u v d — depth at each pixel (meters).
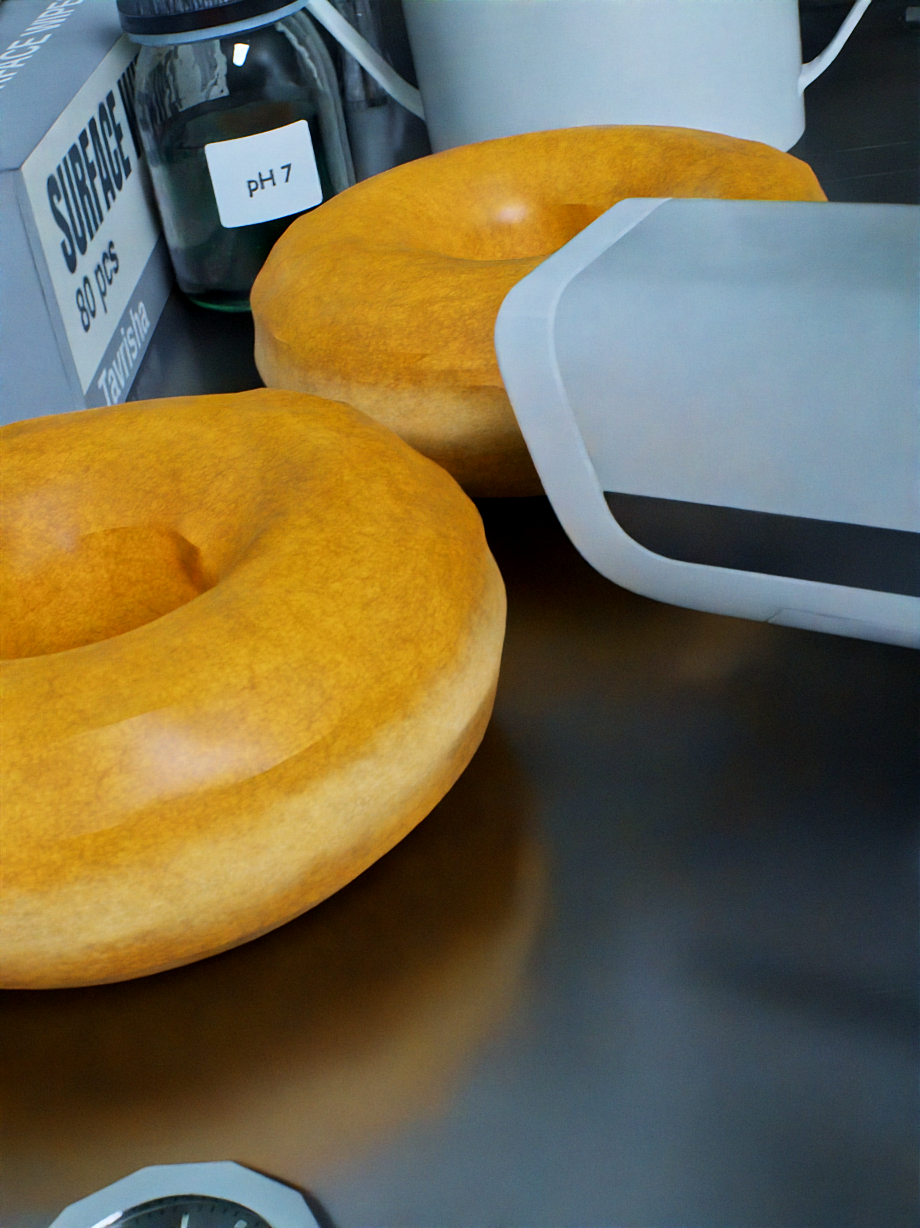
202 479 0.226
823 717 0.218
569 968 0.188
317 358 0.269
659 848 0.202
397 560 0.198
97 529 0.230
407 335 0.261
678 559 0.197
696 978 0.183
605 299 0.192
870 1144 0.160
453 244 0.303
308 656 0.184
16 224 0.295
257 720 0.180
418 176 0.310
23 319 0.305
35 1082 0.185
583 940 0.191
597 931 0.192
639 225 0.208
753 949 0.185
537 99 0.378
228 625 0.187
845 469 0.179
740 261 0.192
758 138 0.391
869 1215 0.154
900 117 0.412
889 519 0.179
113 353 0.335
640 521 0.196
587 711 0.227
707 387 0.184
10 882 0.175
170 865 0.177
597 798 0.211
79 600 0.232
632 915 0.193
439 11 0.382
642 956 0.187
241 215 0.353
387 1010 0.187
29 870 0.175
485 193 0.310
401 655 0.191
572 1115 0.170
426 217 0.302
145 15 0.337
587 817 0.209
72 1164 0.174
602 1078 0.173
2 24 0.409
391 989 0.189
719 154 0.291
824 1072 0.169
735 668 0.230
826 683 0.223
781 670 0.228
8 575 0.225
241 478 0.222
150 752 0.176
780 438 0.182
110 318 0.336
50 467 0.233
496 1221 0.160
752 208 0.206
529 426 0.198
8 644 0.226
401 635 0.192
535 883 0.200
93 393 0.318
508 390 0.198
